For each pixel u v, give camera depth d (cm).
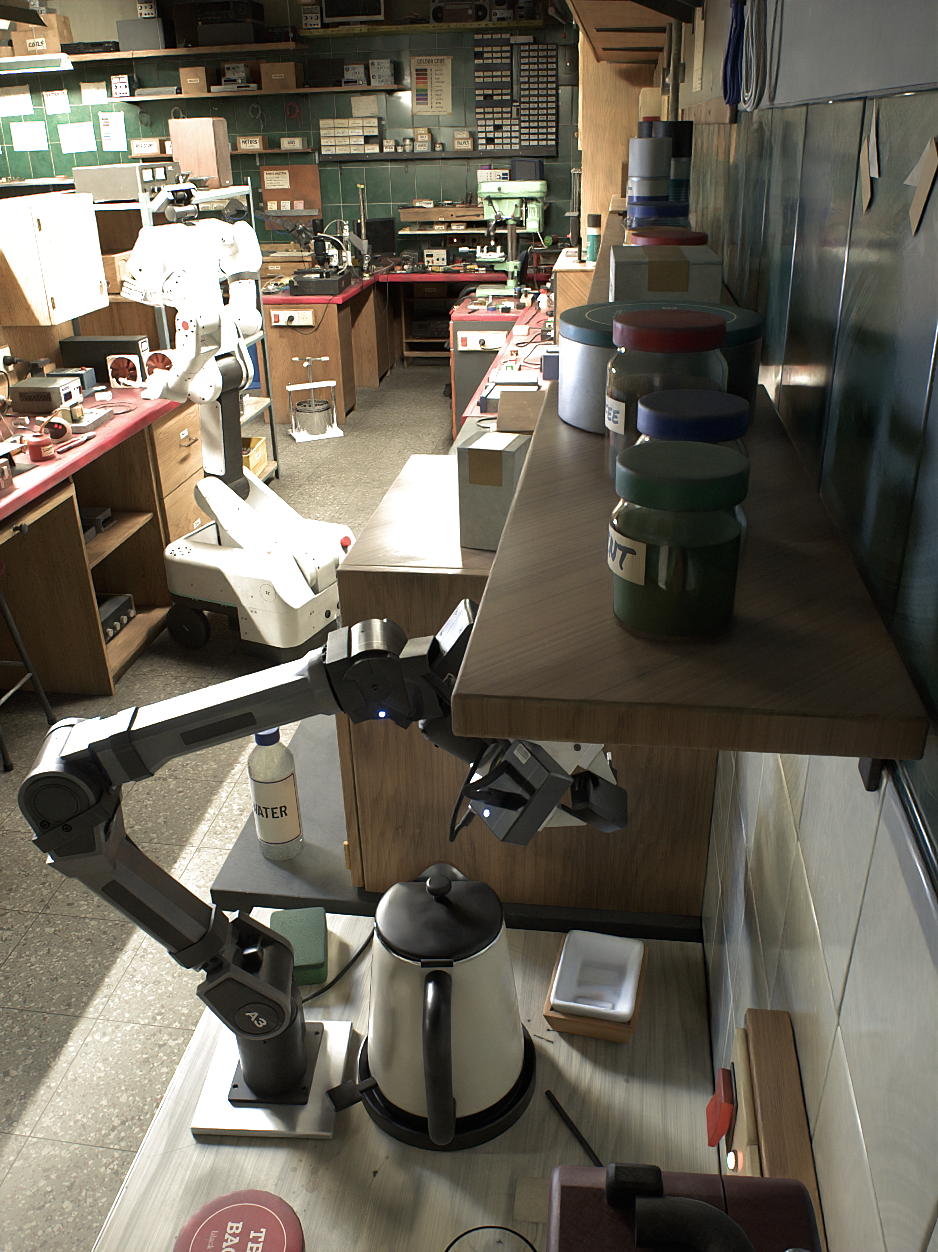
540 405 129.4
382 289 741.9
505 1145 95.0
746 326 70.7
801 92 74.4
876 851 45.4
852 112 57.2
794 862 64.9
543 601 48.4
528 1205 88.8
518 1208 89.1
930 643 40.3
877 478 49.6
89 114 788.4
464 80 742.3
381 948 91.0
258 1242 79.6
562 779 75.8
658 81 389.0
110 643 364.3
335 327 626.9
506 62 719.0
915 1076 38.0
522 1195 90.0
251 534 358.5
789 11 80.8
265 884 129.4
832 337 61.4
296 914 119.7
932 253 41.6
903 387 45.5
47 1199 180.2
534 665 42.7
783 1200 24.5
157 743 81.2
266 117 772.4
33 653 343.3
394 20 714.3
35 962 234.3
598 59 459.7
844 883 51.2
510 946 118.7
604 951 112.9
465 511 111.3
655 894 121.7
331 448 606.3
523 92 726.2
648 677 41.6
